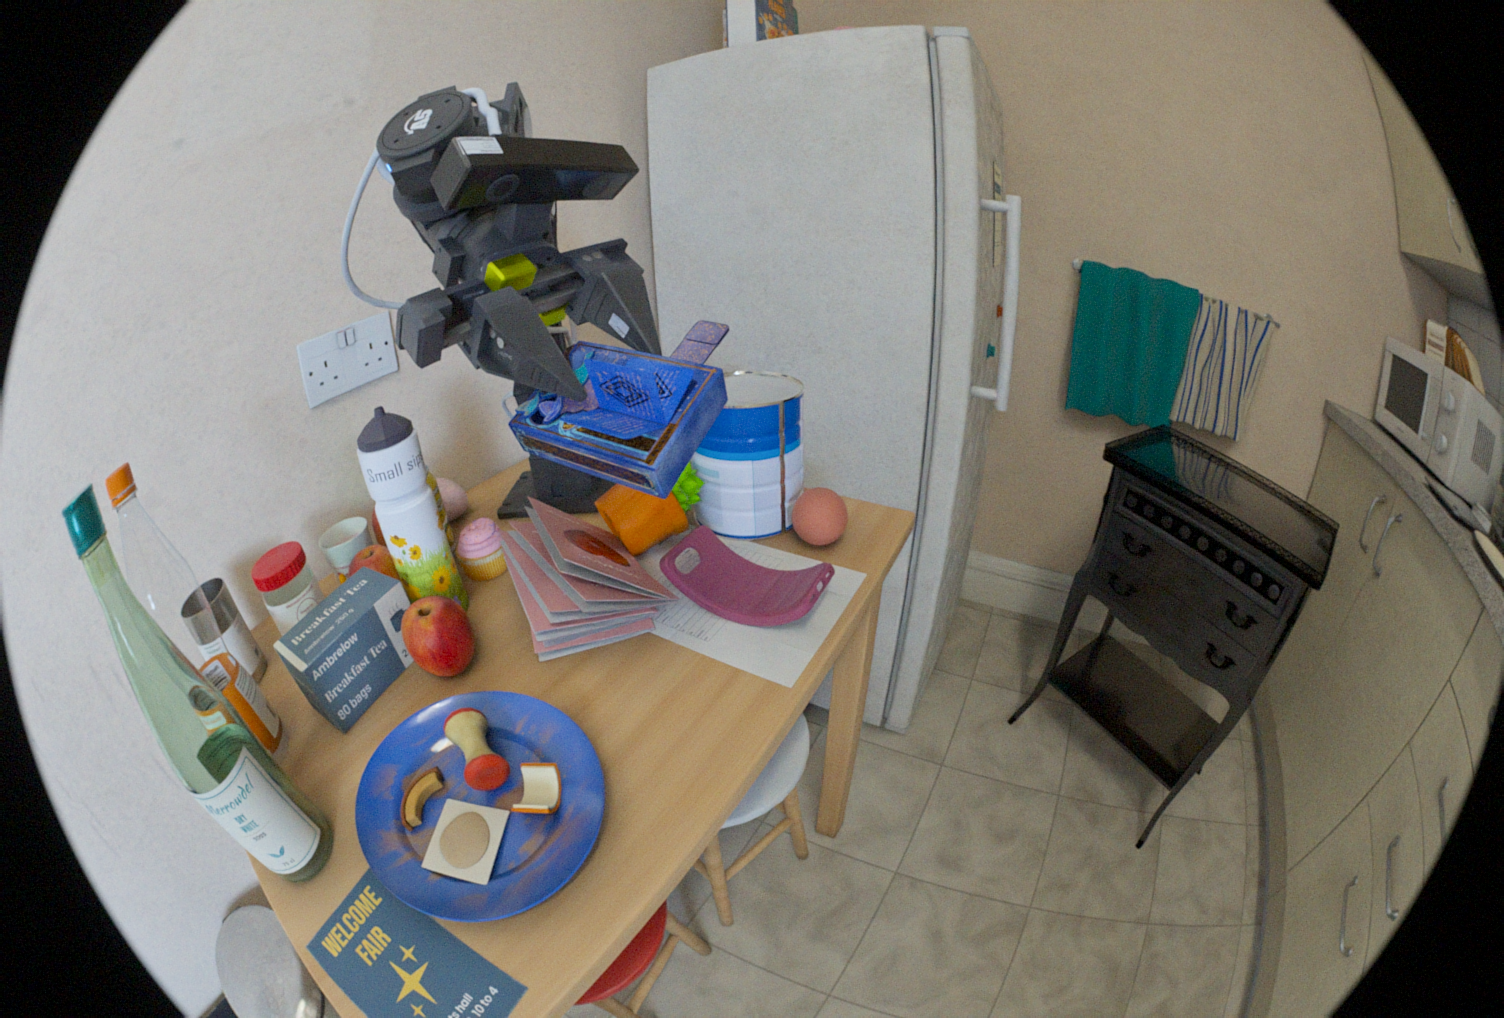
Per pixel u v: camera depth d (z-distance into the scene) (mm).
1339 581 653
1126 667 1066
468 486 763
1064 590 1444
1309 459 856
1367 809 276
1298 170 537
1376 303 521
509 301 232
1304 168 518
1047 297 1145
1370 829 237
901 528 606
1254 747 893
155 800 233
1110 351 1044
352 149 412
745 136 730
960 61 516
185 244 250
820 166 704
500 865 256
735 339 925
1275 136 533
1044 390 1259
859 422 881
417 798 279
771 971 704
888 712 1167
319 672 311
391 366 585
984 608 1590
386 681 385
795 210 760
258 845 168
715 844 662
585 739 342
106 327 172
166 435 301
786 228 782
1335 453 729
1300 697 709
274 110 275
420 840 259
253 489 436
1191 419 993
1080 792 966
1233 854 654
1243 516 612
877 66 576
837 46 582
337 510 561
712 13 866
